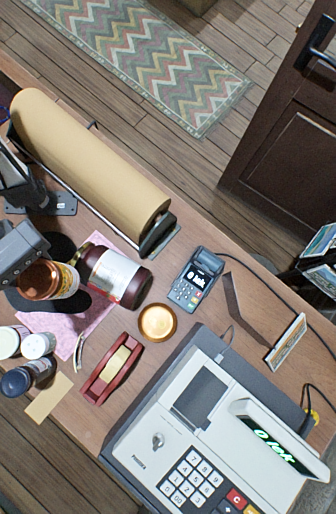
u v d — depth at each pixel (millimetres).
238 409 456
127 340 640
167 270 696
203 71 1923
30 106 564
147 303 676
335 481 663
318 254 786
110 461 518
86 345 647
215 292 692
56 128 558
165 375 556
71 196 708
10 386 482
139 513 1340
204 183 1755
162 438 472
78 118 766
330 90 847
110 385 557
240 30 2021
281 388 656
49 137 564
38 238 254
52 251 680
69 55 1882
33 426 1416
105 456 520
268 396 560
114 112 1827
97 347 648
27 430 1410
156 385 551
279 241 1709
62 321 650
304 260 1695
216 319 679
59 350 636
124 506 1372
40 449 1397
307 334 686
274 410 556
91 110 1809
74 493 1369
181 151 1791
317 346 682
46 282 392
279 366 666
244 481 469
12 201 569
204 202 1729
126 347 637
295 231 1635
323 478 425
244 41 2003
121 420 575
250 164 1380
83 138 560
